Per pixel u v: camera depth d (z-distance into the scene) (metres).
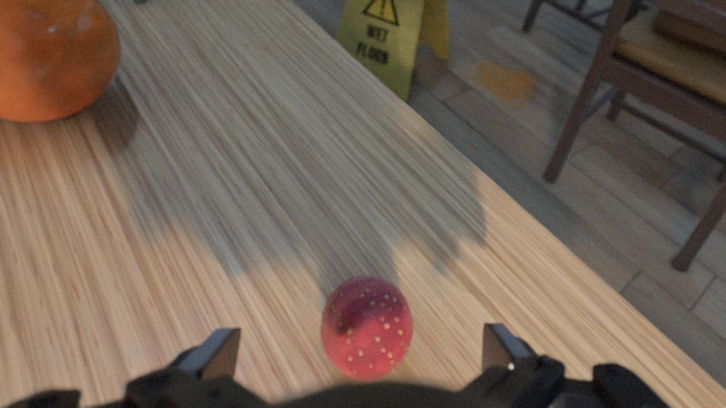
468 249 0.270
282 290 0.233
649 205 1.403
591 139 1.609
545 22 2.282
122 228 0.245
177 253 0.239
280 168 0.293
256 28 0.414
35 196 0.251
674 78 1.161
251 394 0.100
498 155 1.458
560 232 1.259
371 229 0.269
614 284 1.161
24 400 0.109
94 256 0.231
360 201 0.284
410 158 0.320
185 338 0.209
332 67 0.388
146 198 0.261
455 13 2.185
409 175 0.308
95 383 0.192
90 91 0.280
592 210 1.345
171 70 0.349
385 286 0.202
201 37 0.389
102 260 0.230
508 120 1.609
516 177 1.395
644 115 1.427
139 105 0.315
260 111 0.331
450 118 1.561
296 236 0.257
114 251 0.235
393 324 0.191
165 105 0.319
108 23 0.283
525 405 0.108
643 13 1.380
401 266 0.254
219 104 0.329
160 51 0.365
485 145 1.484
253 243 0.250
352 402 0.054
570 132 1.320
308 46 0.406
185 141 0.297
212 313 0.219
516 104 1.692
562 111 1.709
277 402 0.057
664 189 1.472
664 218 1.372
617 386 0.124
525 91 1.770
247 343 0.211
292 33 0.418
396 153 0.322
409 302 0.239
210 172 0.282
